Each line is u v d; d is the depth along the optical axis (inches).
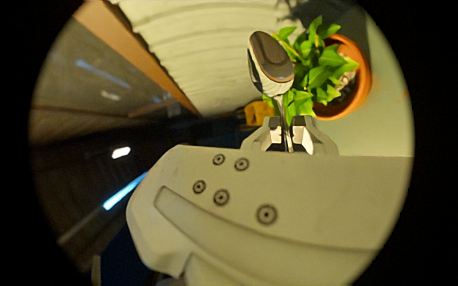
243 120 155.01
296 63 6.33
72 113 13.08
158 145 132.66
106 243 29.45
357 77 3.85
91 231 25.08
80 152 34.76
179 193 2.22
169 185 2.53
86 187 32.85
